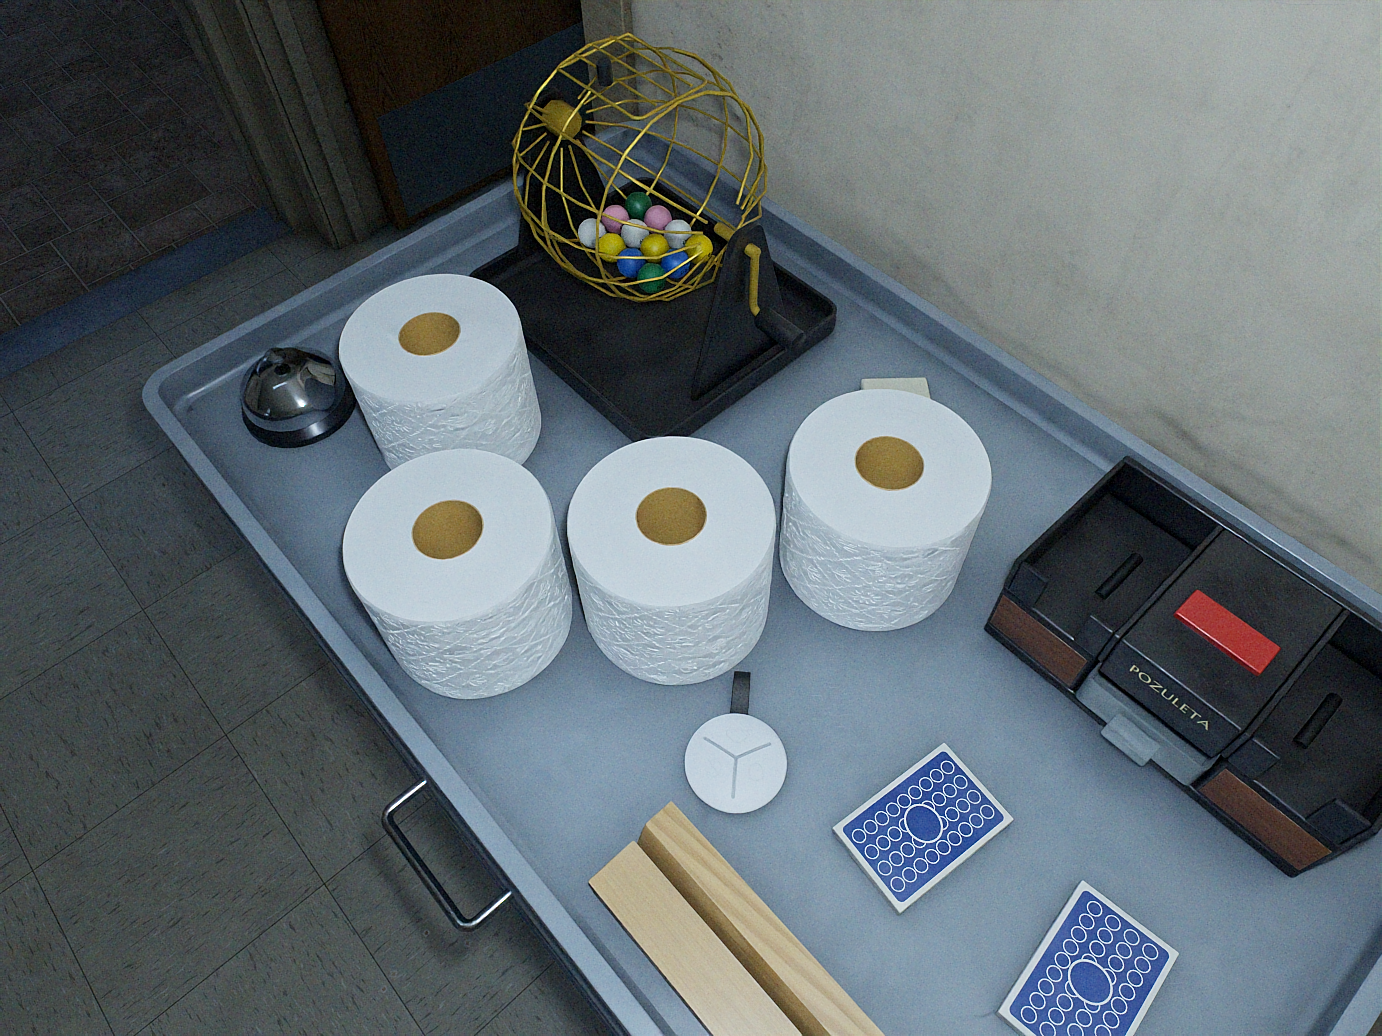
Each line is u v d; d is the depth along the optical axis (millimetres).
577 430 727
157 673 1590
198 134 2454
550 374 760
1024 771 570
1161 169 606
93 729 1536
